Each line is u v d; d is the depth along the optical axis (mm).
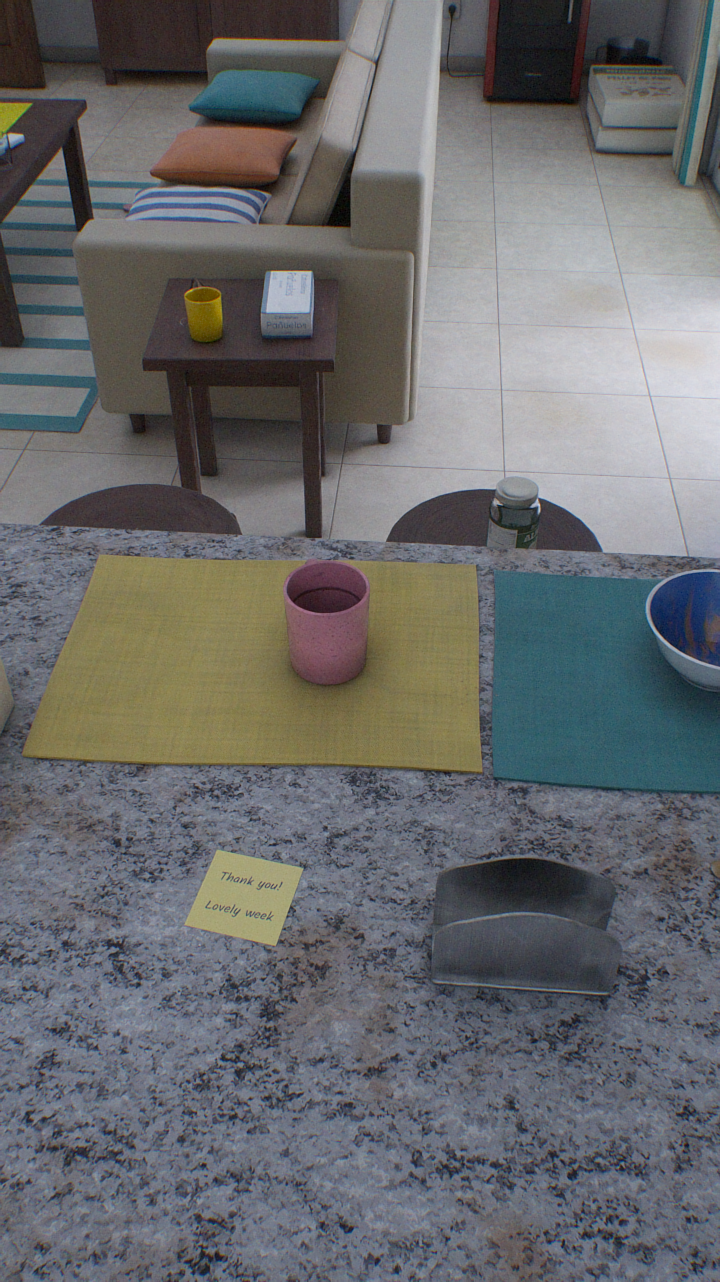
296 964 829
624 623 1120
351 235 2644
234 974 822
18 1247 680
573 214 4354
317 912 863
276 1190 706
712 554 2690
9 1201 700
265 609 1135
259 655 1082
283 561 1195
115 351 2865
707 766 975
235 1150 725
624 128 4820
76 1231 687
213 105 3767
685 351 3486
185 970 824
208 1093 754
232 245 2662
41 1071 765
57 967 826
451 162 4804
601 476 2947
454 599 1148
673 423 3155
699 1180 711
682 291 3821
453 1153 724
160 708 1027
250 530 2758
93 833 921
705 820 933
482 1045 780
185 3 5363
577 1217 694
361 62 3171
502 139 5040
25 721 1018
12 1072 764
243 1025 791
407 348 2801
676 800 950
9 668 1071
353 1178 712
